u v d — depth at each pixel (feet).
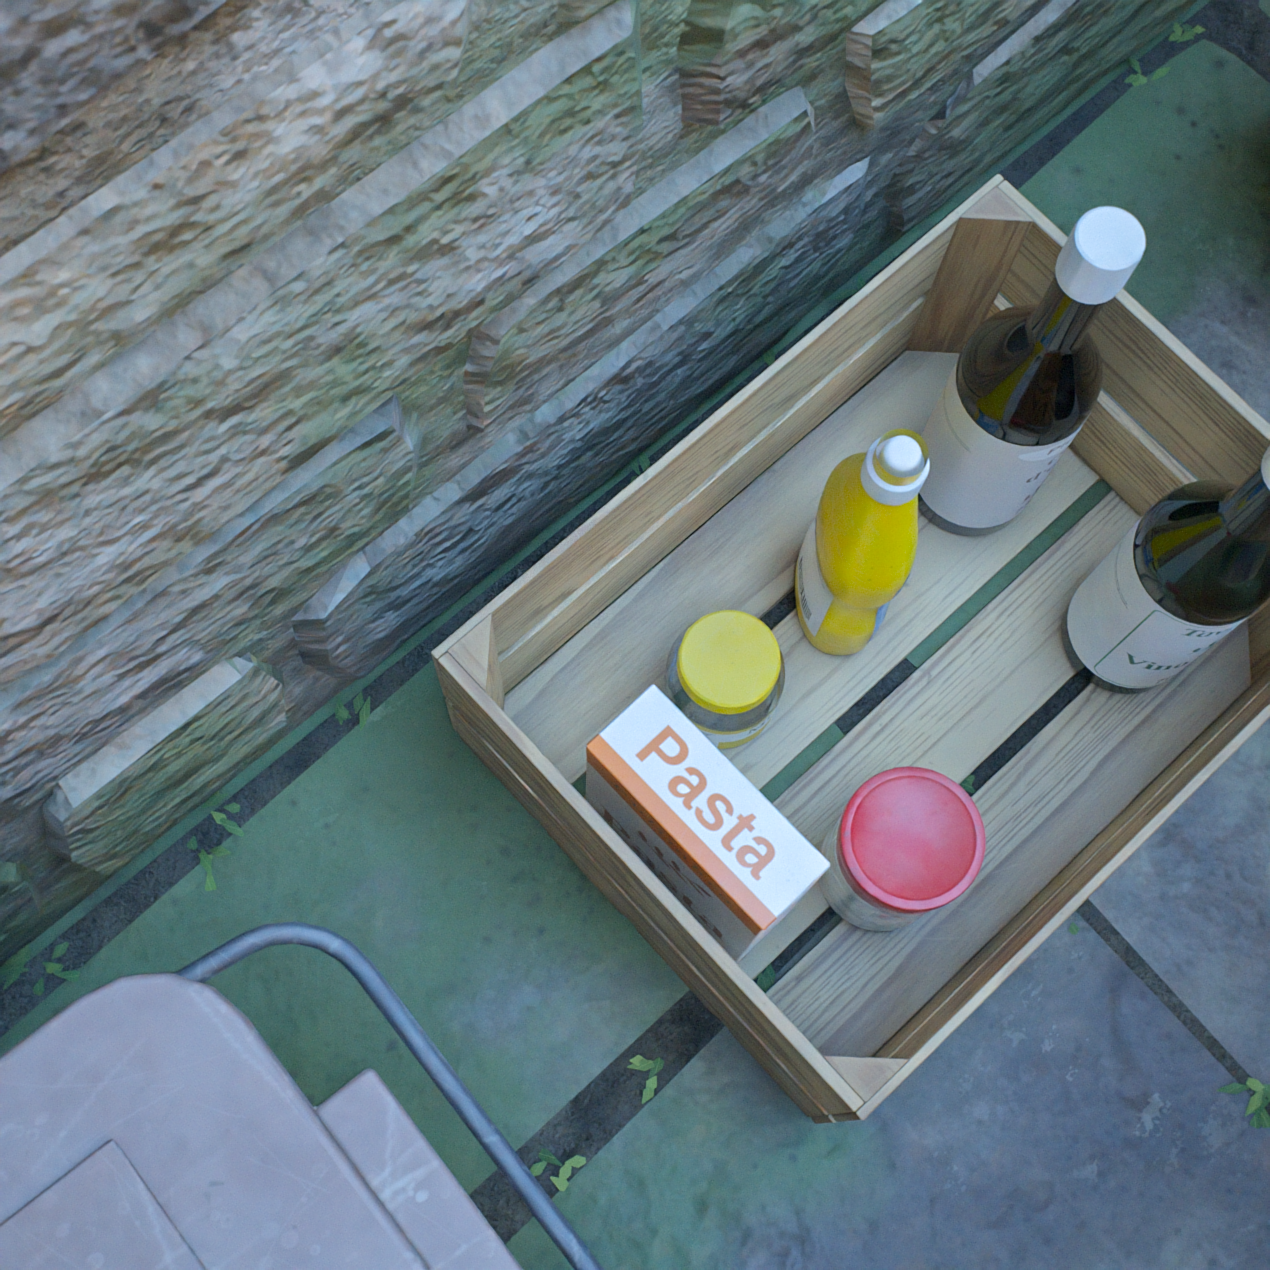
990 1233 3.120
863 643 3.327
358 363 2.197
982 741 3.361
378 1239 2.011
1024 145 3.780
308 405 2.188
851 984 3.220
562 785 2.758
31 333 1.669
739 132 2.578
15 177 1.520
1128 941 3.281
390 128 1.872
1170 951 3.275
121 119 1.561
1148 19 3.616
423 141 1.959
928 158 3.311
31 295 1.633
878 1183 3.137
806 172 2.951
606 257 2.528
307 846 3.267
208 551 2.331
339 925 3.229
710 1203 3.116
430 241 2.085
